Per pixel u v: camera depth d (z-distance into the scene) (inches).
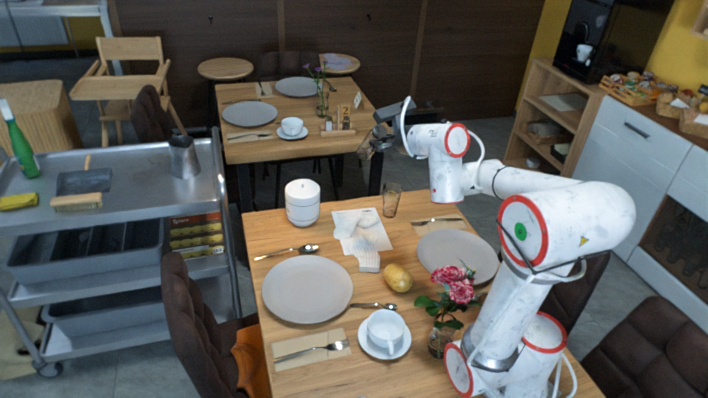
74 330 71.51
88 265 65.69
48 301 63.40
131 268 68.60
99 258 65.46
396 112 46.59
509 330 33.31
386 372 45.68
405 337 48.64
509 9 142.02
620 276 101.87
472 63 149.39
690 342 45.53
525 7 143.26
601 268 55.79
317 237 61.62
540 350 38.24
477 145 147.58
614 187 28.83
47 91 105.61
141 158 70.38
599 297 96.26
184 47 120.21
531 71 122.03
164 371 76.30
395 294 54.19
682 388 46.73
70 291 63.54
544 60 119.37
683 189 88.40
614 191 28.28
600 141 106.37
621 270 103.50
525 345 38.25
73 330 71.44
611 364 54.65
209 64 111.90
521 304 31.31
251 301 89.65
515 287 30.72
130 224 73.88
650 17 99.70
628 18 98.09
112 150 71.48
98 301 78.61
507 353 35.46
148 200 61.98
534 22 147.37
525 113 129.94
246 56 126.40
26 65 178.46
